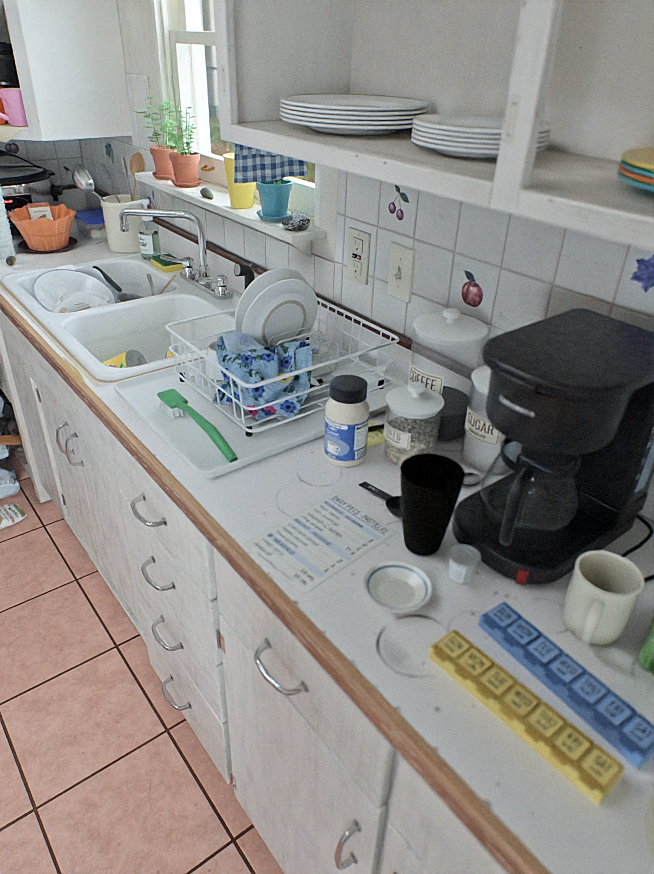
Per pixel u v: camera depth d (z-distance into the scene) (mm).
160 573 1370
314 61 1241
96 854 1439
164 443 1204
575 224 699
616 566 839
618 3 869
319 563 941
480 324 1166
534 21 665
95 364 1453
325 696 876
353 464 1150
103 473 1640
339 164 971
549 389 758
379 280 1426
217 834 1481
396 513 1016
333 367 1485
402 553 966
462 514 985
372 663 796
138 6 1906
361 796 884
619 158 932
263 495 1077
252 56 1163
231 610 1077
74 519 2179
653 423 868
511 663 801
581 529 963
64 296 1933
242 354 1265
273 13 1152
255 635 1022
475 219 1166
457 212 1194
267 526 1010
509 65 1023
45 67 1957
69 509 2196
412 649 815
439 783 685
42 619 2002
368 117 1022
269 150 1101
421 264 1308
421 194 1250
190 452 1172
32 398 2037
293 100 1130
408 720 731
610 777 656
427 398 1112
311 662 878
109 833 1477
